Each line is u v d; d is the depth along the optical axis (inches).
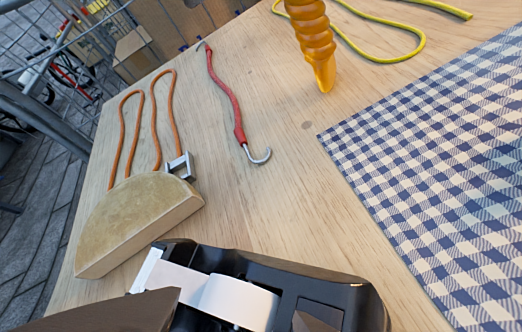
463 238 6.73
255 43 17.55
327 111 11.26
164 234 11.27
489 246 6.48
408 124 9.21
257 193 10.37
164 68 21.92
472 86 9.02
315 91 12.32
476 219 6.85
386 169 8.62
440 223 7.11
